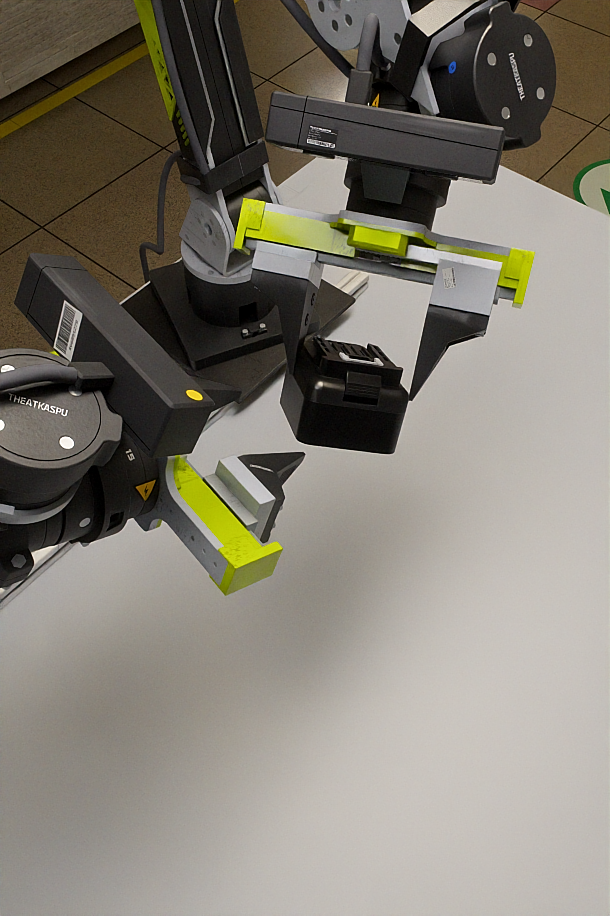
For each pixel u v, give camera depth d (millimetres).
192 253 849
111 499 431
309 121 457
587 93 2597
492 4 497
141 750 679
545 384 897
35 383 367
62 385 373
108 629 738
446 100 482
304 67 2674
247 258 838
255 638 733
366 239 520
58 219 2260
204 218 788
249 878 627
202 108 711
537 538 791
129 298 929
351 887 624
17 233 2227
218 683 711
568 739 686
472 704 702
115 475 431
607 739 686
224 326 884
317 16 518
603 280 986
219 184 745
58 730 688
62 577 766
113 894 621
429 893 622
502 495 818
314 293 566
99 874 629
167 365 387
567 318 952
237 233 556
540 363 914
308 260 549
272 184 792
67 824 648
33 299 418
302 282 543
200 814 652
